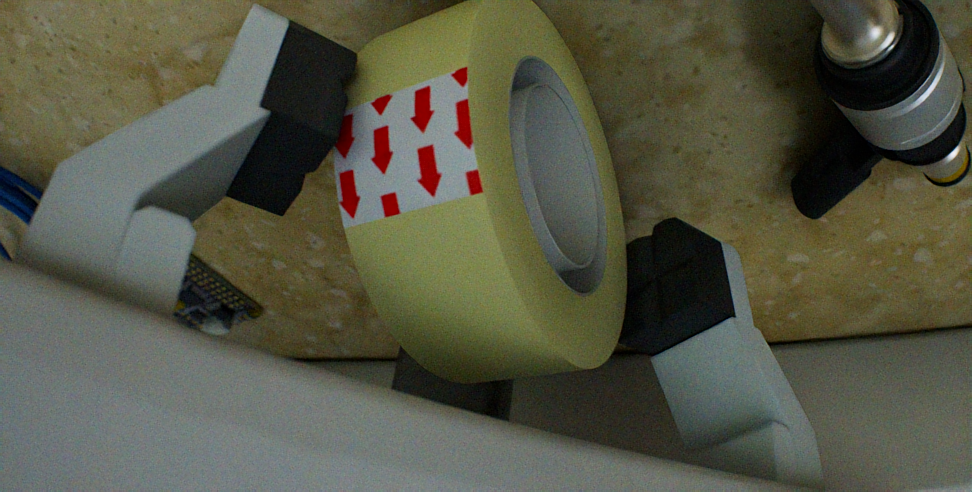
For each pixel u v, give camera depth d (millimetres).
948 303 158
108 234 52
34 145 150
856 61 84
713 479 70
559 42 108
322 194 153
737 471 95
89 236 50
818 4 79
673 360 112
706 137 125
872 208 134
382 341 208
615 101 121
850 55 84
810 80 110
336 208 156
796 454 94
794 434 96
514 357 84
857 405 162
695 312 103
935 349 163
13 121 143
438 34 81
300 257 175
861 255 147
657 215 145
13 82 132
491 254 74
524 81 105
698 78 114
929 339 165
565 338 85
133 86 130
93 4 113
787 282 159
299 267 179
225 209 162
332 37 116
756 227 144
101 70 127
